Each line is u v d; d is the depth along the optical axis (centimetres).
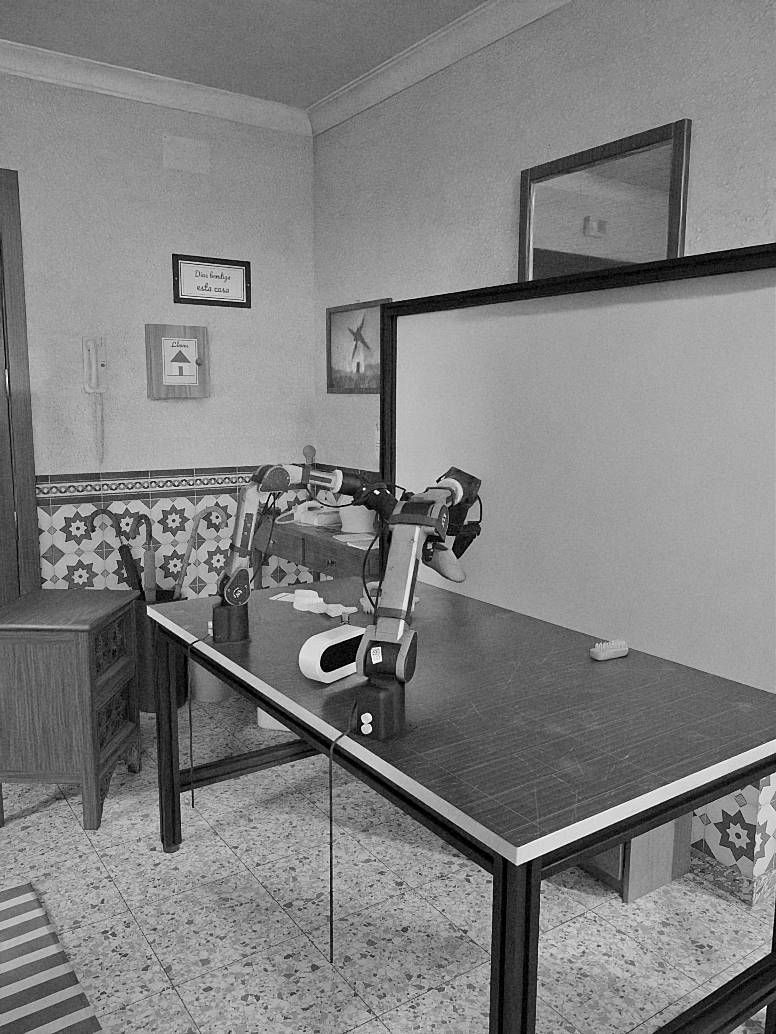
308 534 317.9
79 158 315.7
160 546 353.4
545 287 202.3
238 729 323.8
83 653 240.0
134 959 191.7
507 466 223.1
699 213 211.3
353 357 354.4
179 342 338.9
